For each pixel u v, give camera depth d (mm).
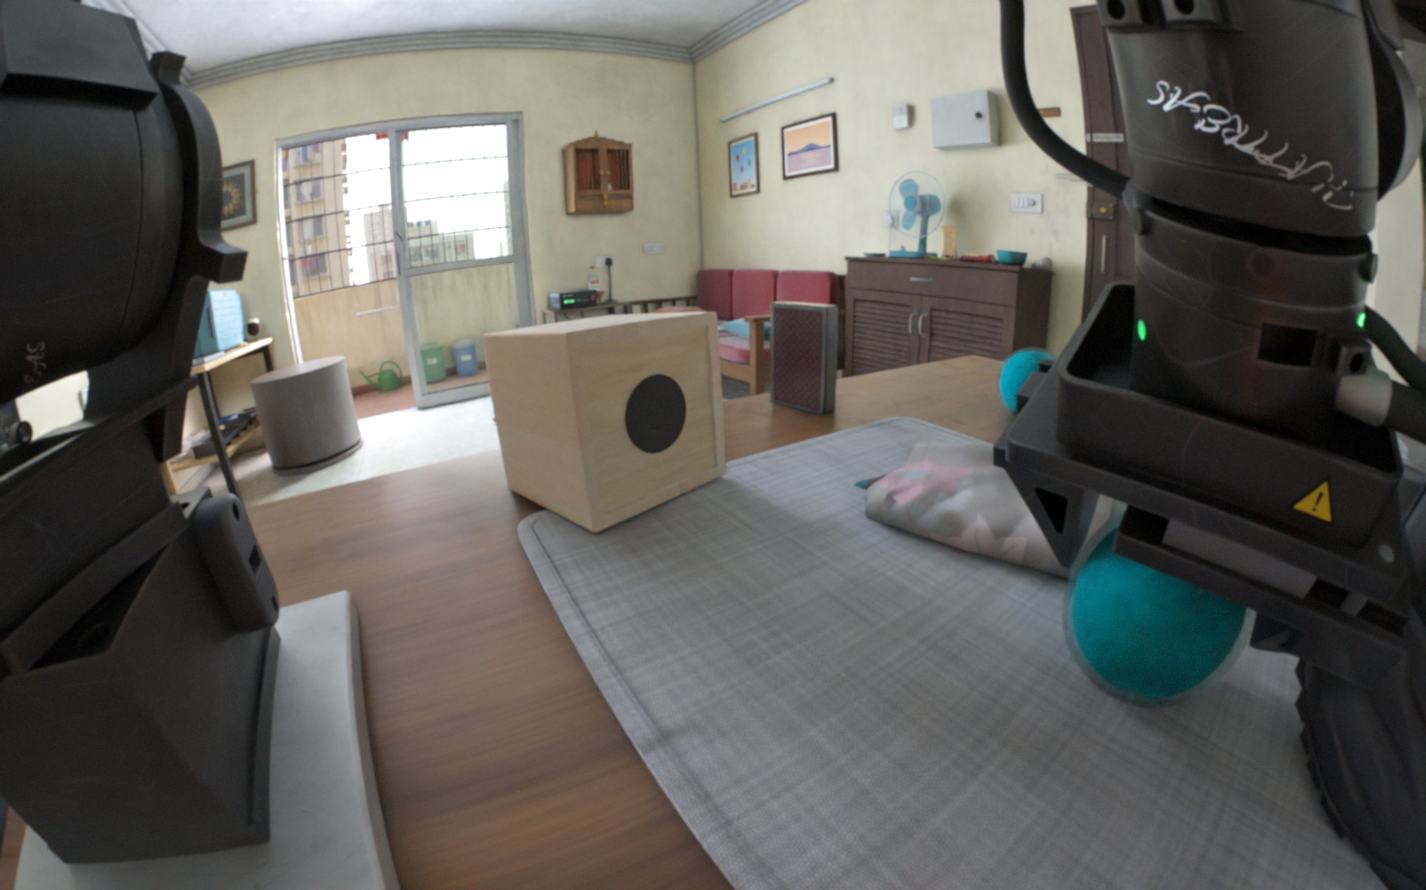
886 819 99
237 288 2387
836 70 2402
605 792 116
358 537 245
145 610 65
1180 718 100
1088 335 101
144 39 953
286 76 2058
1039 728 116
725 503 268
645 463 256
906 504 228
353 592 198
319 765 98
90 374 72
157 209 56
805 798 109
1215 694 102
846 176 2620
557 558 222
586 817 108
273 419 2156
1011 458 109
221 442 1703
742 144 3298
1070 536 134
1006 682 136
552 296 3454
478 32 2562
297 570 210
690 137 3730
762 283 3279
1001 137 1761
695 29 2983
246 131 2054
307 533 247
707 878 92
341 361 2447
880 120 2289
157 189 54
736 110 3254
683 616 183
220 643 97
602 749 130
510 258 3395
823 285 2810
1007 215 1878
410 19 2146
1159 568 85
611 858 97
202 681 79
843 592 191
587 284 3721
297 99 2173
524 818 106
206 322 1859
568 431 227
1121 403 80
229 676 95
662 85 3455
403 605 192
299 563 217
